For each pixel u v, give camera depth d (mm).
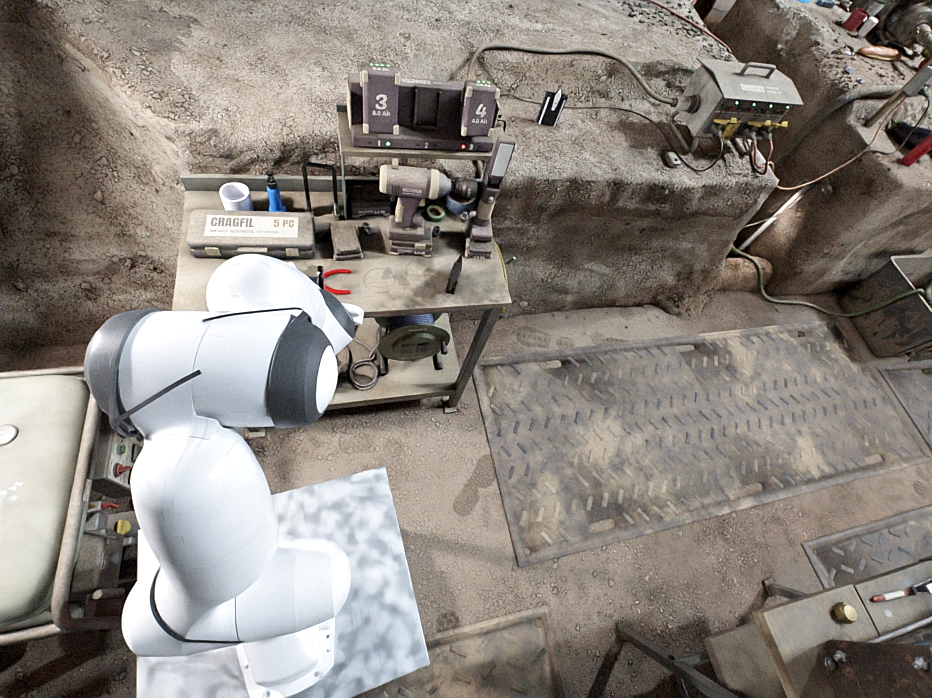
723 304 2769
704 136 2006
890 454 2467
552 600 1760
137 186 1588
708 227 2182
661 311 2629
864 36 2846
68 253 1688
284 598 550
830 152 2471
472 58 1695
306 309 543
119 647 1430
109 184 1606
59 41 1248
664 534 1983
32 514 1074
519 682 1604
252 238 1182
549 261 2185
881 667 942
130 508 1613
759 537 2073
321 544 607
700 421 2308
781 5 2806
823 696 994
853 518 2228
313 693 809
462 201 1501
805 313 2888
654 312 2614
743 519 2099
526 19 1898
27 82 1369
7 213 1577
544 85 1853
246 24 1503
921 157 2390
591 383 2279
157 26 1344
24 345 1794
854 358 2774
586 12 2013
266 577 555
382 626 879
